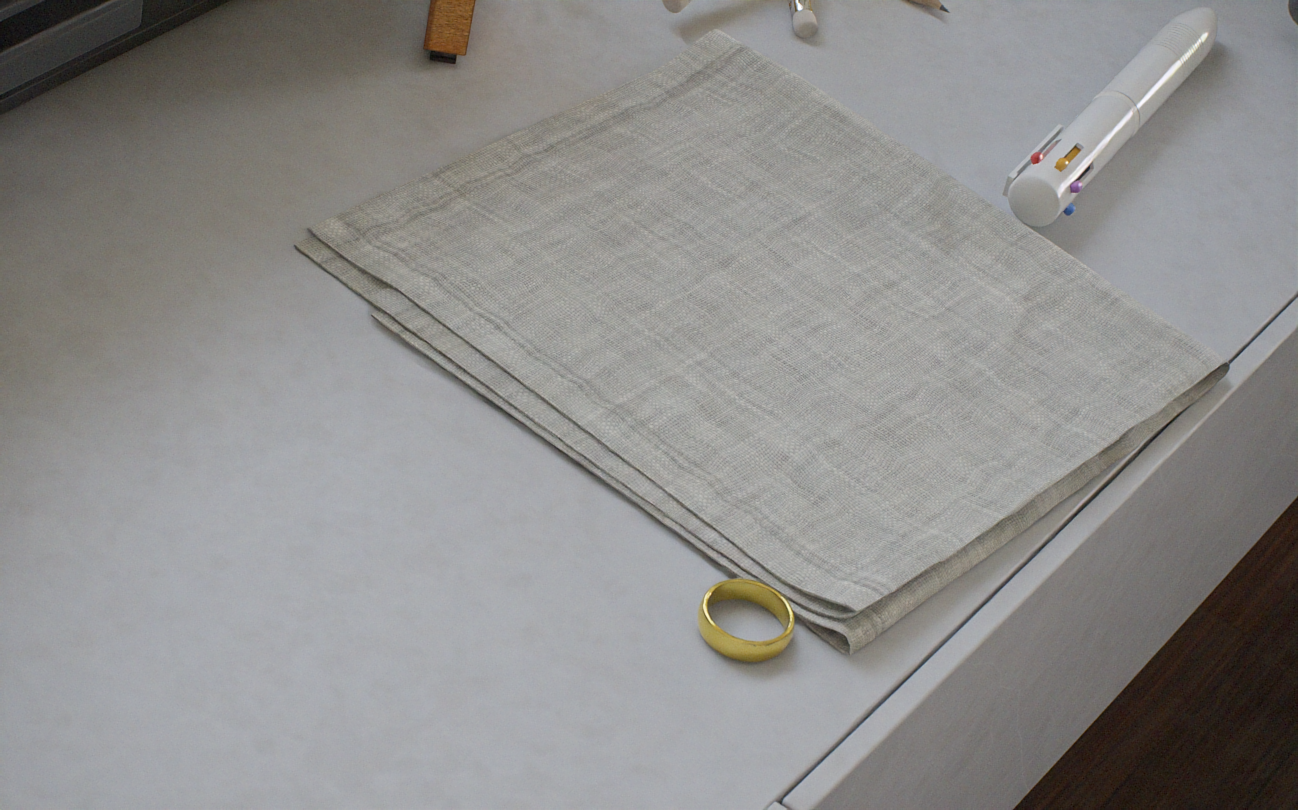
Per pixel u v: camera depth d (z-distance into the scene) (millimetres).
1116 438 690
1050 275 741
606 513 646
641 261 716
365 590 612
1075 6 869
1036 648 687
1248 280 769
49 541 606
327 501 632
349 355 673
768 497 654
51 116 726
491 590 620
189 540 614
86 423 637
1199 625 1830
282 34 775
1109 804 1688
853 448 674
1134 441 700
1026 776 761
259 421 649
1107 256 765
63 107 730
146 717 572
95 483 623
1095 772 1707
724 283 715
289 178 724
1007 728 708
